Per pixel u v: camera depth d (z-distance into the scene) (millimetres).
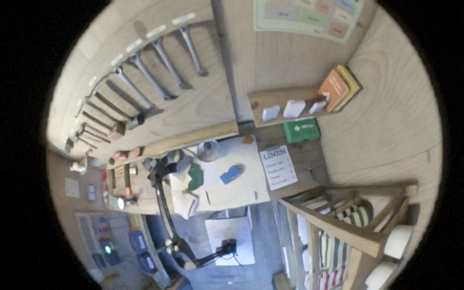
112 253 487
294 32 271
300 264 682
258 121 546
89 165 709
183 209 795
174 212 827
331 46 306
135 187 883
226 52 339
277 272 1321
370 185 412
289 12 191
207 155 893
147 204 842
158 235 1531
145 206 837
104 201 833
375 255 79
